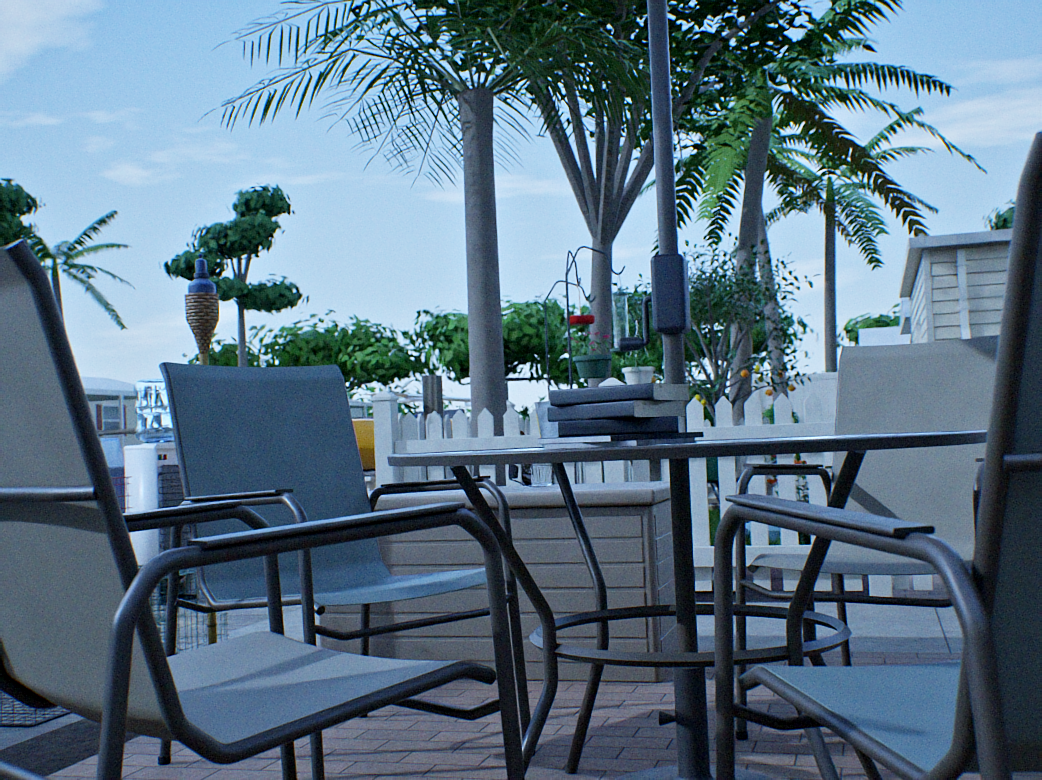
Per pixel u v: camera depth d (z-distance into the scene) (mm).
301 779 2689
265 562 2065
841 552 3221
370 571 3118
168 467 6066
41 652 1560
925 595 5181
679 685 2237
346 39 5661
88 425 1291
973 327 12221
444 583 2745
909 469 3215
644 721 3093
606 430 1953
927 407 3235
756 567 2896
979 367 3178
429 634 3773
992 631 1034
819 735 1950
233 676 1780
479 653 3724
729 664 1565
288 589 2940
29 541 1482
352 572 3091
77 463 1347
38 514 1442
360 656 1814
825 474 3323
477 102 5933
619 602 3603
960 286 12208
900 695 1440
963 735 1101
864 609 4849
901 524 1152
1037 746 1141
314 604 2474
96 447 1296
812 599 2396
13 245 1248
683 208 16156
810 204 26911
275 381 3160
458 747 2909
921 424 3231
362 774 2707
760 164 14321
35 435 1389
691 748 2223
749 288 11011
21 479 1445
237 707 1605
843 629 2152
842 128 14526
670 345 2268
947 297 12295
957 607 1047
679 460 2256
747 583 2893
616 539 3614
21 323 1338
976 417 3144
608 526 3619
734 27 8814
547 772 2657
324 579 3029
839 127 14547
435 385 6456
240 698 1654
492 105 6001
